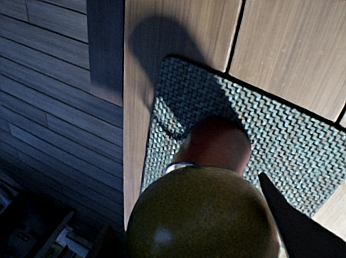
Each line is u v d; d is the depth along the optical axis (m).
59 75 1.770
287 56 0.355
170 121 0.488
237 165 0.411
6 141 2.565
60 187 2.613
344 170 0.405
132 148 0.573
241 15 0.364
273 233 0.141
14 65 1.897
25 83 1.957
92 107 1.811
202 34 0.384
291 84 0.373
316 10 0.310
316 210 0.470
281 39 0.346
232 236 0.130
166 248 0.131
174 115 0.477
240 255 0.129
